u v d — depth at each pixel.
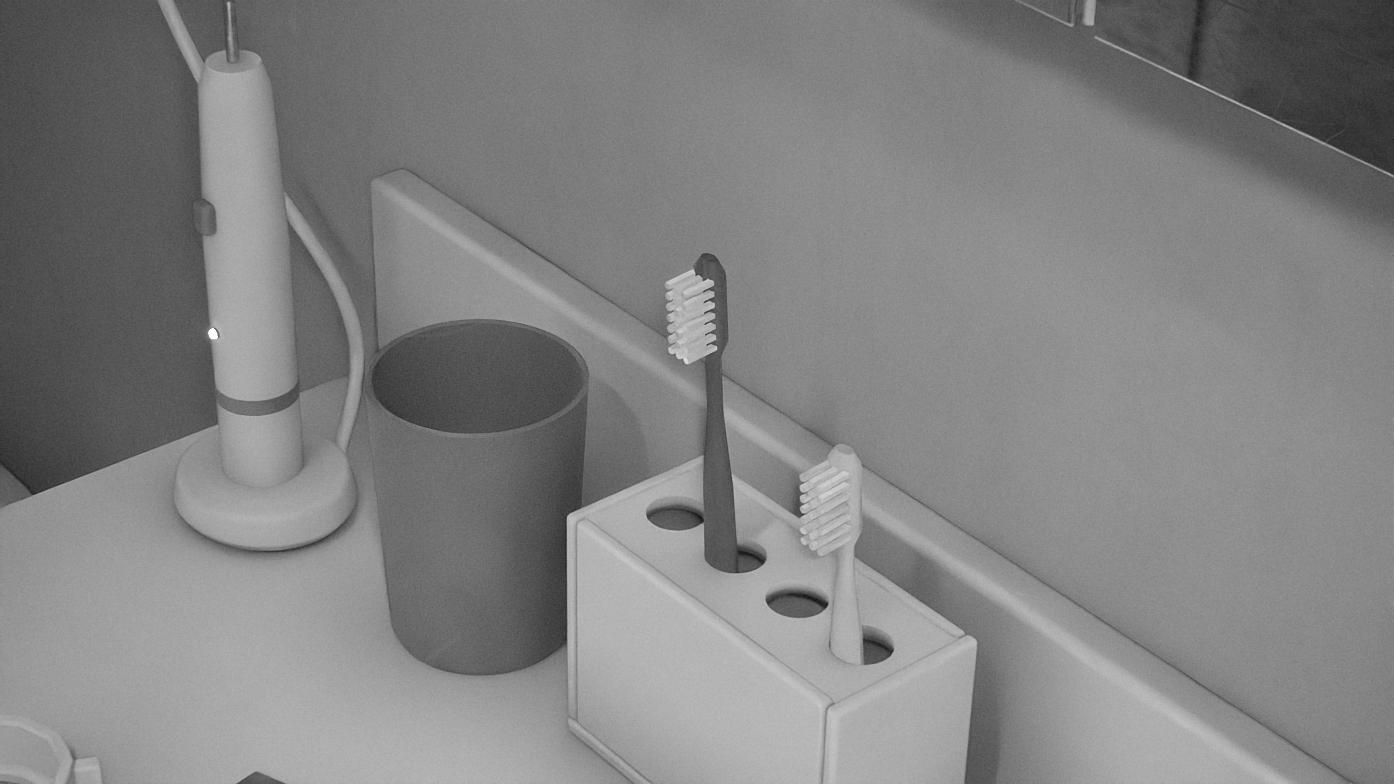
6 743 0.861
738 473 0.910
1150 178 0.742
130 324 1.303
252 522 0.962
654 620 0.826
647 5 0.895
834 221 0.856
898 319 0.847
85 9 1.227
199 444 1.000
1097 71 0.744
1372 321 0.697
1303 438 0.729
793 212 0.870
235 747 0.881
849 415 0.883
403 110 1.039
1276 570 0.753
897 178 0.825
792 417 0.908
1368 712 0.744
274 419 0.963
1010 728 0.840
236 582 0.956
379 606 0.946
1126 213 0.753
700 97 0.889
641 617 0.831
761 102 0.865
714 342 0.778
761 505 0.854
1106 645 0.804
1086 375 0.788
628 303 0.962
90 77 1.247
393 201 1.031
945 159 0.805
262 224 0.923
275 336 0.946
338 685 0.909
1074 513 0.812
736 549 0.822
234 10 0.893
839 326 0.871
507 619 0.901
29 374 1.425
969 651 0.796
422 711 0.899
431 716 0.897
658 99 0.907
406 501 0.881
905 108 0.811
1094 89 0.747
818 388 0.891
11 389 1.452
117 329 1.317
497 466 0.865
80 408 1.386
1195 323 0.747
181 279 1.242
